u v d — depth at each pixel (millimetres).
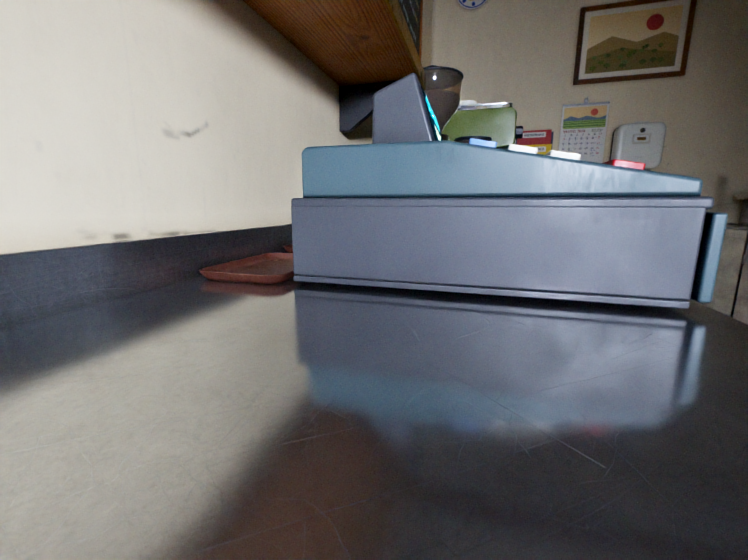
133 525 110
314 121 857
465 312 330
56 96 333
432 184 378
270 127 677
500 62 2615
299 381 200
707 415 169
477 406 176
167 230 462
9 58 298
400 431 156
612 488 125
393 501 119
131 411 171
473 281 374
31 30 311
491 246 363
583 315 322
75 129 350
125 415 168
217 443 148
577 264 343
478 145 361
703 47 2272
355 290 414
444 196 379
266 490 124
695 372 212
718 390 192
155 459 139
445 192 376
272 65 672
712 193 2392
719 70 2270
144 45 416
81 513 114
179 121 471
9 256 288
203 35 503
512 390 191
